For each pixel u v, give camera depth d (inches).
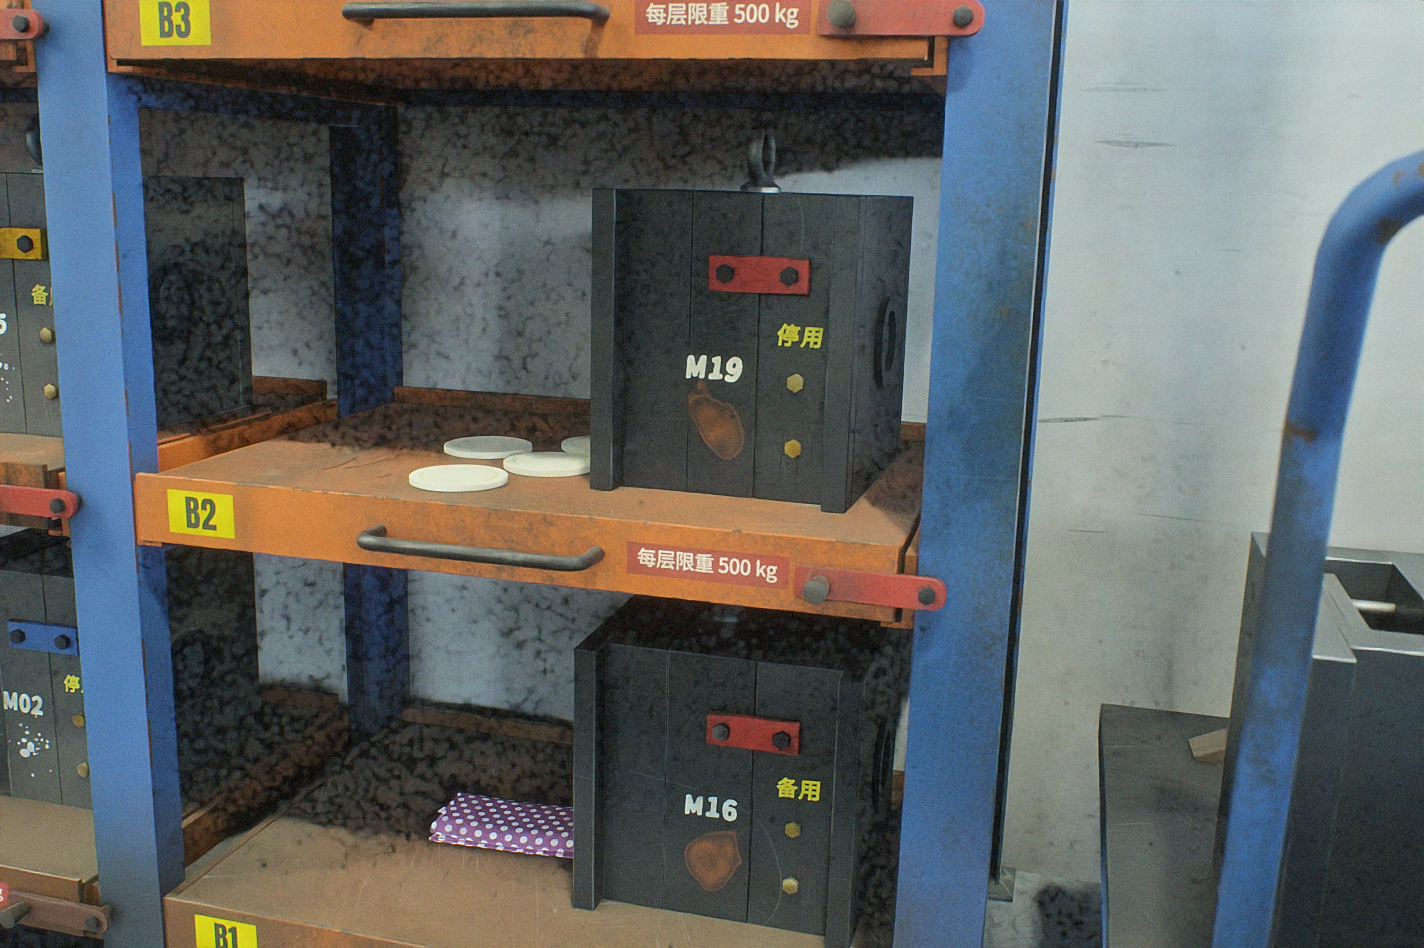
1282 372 63.45
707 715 54.71
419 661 79.05
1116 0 62.13
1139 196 63.57
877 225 51.74
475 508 49.11
